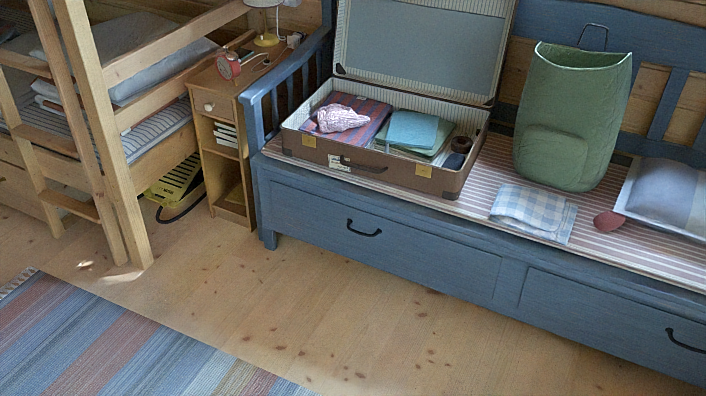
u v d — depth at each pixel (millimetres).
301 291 2117
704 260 1567
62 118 2178
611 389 1815
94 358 1871
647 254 1580
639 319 1649
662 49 1782
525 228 1641
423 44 2009
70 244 2294
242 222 2379
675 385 1830
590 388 1817
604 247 1608
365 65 2129
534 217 1667
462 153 1931
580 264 1616
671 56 1781
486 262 1793
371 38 2076
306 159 1892
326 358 1890
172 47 1995
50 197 2122
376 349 1921
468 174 1829
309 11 2328
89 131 2108
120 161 1907
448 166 1811
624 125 2002
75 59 1669
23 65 1719
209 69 2115
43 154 2055
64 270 2183
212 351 1904
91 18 2942
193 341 1929
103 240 2315
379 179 1813
